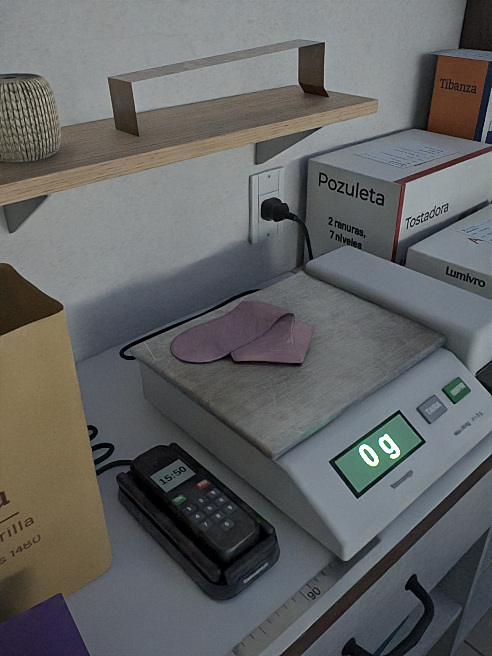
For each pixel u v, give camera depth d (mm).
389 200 887
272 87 891
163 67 681
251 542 533
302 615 515
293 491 563
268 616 514
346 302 789
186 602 526
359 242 960
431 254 870
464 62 1047
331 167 947
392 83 1082
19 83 540
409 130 1134
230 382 641
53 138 575
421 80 1138
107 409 753
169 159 620
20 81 544
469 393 690
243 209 949
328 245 1014
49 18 639
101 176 574
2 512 440
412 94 1136
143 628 506
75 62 676
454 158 973
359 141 1082
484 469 683
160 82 760
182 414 681
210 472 613
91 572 534
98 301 827
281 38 866
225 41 802
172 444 645
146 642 495
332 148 1039
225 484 644
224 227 936
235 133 667
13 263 720
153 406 757
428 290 787
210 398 618
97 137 649
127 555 568
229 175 901
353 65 992
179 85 780
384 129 1119
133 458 679
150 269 868
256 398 617
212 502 563
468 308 746
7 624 431
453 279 856
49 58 655
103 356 854
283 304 785
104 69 703
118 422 732
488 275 814
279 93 855
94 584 542
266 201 955
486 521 808
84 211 758
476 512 752
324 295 806
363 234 948
